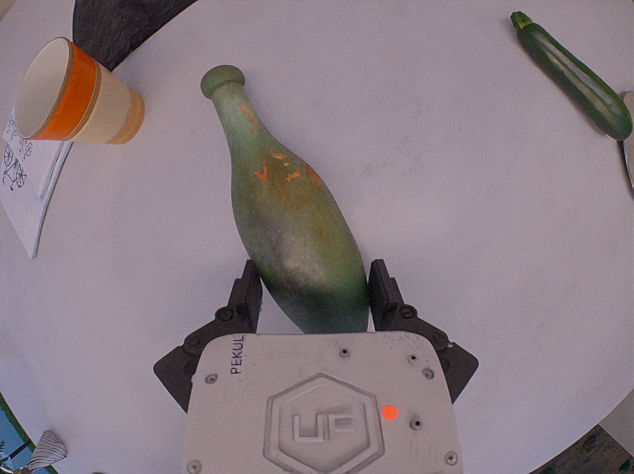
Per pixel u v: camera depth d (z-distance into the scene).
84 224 0.217
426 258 0.211
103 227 0.217
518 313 0.215
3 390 0.284
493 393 0.227
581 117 0.188
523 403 0.229
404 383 0.083
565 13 0.169
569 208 0.201
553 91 0.187
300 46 0.194
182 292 0.221
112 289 0.224
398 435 0.066
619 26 0.155
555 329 0.217
